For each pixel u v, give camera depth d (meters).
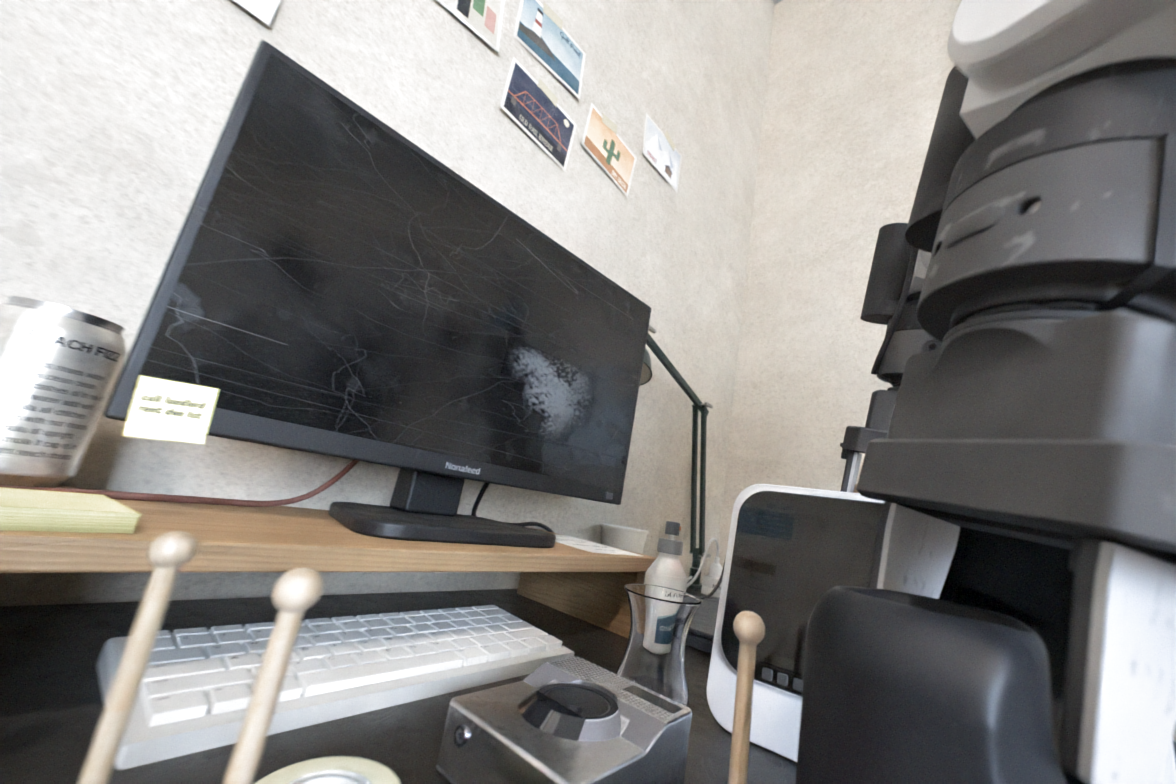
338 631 0.340
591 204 0.870
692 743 0.301
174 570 0.156
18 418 0.286
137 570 0.220
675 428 1.072
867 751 0.121
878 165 1.219
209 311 0.322
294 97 0.364
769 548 0.354
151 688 0.228
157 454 0.417
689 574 0.996
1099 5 0.147
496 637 0.392
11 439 0.284
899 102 1.230
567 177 0.823
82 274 0.386
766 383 1.253
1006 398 0.151
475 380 0.474
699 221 1.183
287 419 0.354
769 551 0.353
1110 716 0.114
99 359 0.318
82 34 0.389
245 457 0.465
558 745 0.209
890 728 0.118
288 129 0.360
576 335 0.582
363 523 0.350
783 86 1.502
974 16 0.182
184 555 0.156
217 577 0.446
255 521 0.330
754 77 1.478
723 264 1.279
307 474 0.506
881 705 0.121
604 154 0.895
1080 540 0.133
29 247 0.365
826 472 1.092
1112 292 0.140
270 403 0.346
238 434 0.332
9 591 0.353
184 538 0.157
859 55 1.350
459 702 0.234
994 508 0.140
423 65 0.621
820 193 1.307
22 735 0.207
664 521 1.029
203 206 0.322
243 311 0.336
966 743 0.107
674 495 1.062
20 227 0.362
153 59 0.421
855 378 1.109
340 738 0.244
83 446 0.321
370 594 0.527
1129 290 0.135
